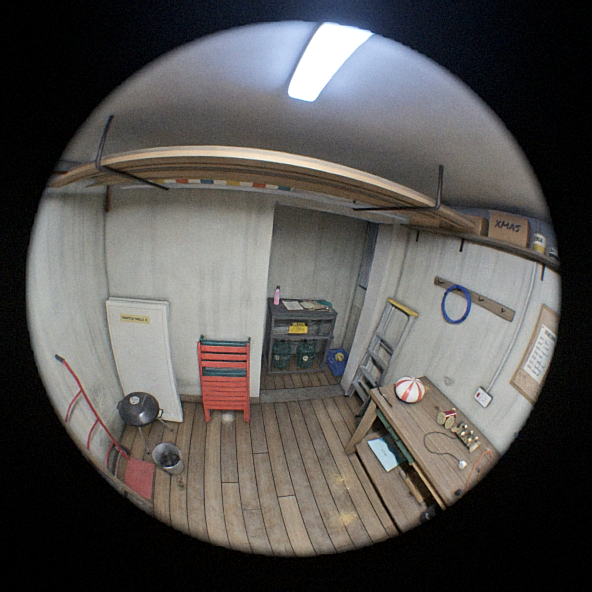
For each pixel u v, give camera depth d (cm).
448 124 36.7
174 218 135.3
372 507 93.5
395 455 122.5
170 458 110.1
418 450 80.0
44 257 53.2
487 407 82.2
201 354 160.6
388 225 182.0
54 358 58.8
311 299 289.4
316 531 74.8
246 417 179.0
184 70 26.4
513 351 74.0
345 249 276.5
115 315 131.6
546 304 51.1
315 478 127.7
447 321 135.3
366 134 63.9
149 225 131.7
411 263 179.9
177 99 41.3
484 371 94.2
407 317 181.9
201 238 145.2
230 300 165.7
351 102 44.1
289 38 19.0
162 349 146.2
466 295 113.7
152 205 127.5
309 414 202.0
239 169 73.4
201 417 174.1
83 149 49.4
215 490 102.7
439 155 60.1
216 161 61.7
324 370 281.3
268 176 83.1
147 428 139.0
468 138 37.8
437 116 35.6
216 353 168.3
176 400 155.6
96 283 117.6
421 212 99.5
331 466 140.2
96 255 114.5
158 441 130.5
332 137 73.4
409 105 36.4
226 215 144.1
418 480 92.9
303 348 275.6
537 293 59.6
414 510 67.8
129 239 130.3
